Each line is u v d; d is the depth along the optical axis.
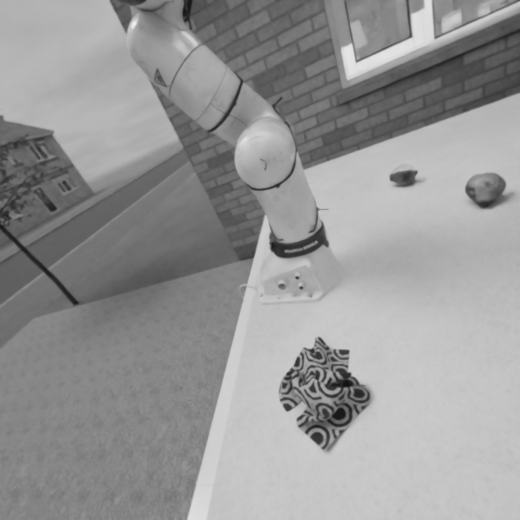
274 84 1.846
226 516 0.347
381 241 0.701
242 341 0.599
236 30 1.722
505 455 0.297
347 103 1.852
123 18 1.758
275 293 0.666
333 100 1.853
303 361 0.478
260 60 1.788
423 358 0.416
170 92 0.470
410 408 0.368
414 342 0.443
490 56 1.638
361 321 0.518
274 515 0.330
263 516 0.333
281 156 0.428
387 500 0.303
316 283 0.606
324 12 1.623
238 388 0.499
